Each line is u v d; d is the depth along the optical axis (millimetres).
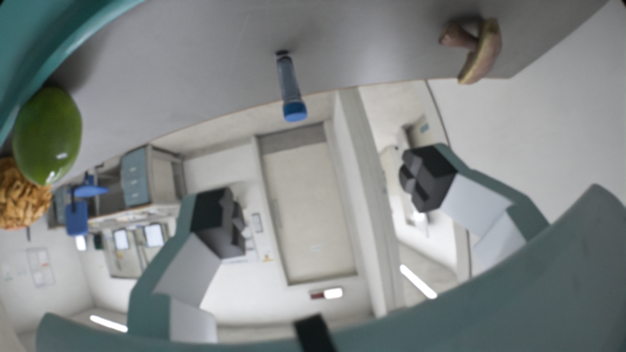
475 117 307
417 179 63
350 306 2493
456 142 388
